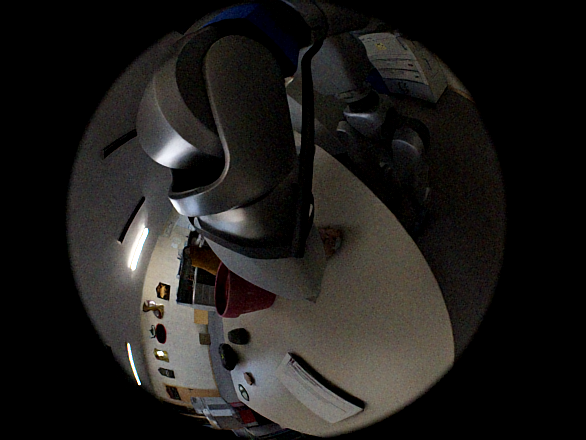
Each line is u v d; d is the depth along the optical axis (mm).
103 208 627
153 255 3571
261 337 282
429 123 506
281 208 52
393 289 129
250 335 320
